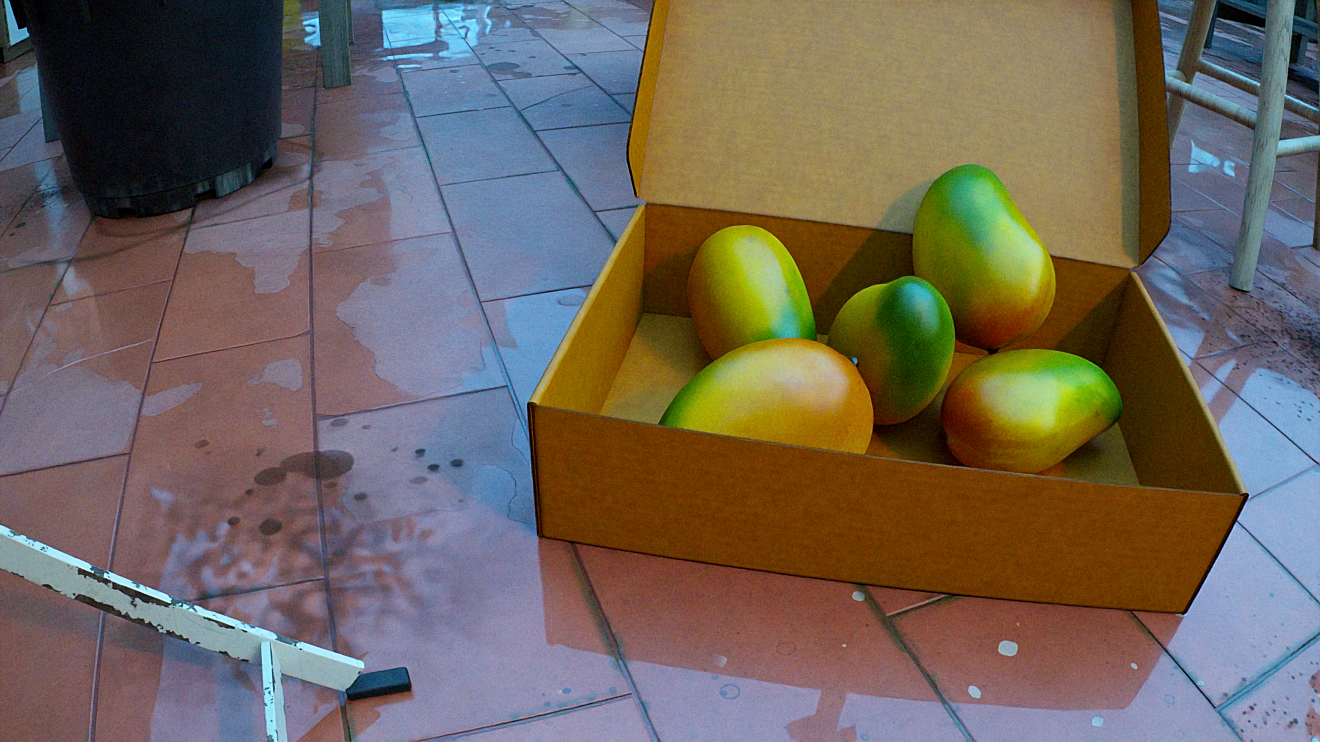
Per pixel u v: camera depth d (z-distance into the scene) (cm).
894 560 48.0
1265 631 44.9
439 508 54.1
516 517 53.7
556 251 84.1
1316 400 66.9
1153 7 60.8
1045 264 55.4
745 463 45.9
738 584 49.7
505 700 42.4
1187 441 49.6
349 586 48.2
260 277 79.2
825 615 47.8
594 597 48.7
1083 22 65.6
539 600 48.2
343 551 50.2
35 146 121.1
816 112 67.8
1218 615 46.4
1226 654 43.8
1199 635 45.2
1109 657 44.4
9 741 35.6
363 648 44.5
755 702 42.8
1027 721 41.2
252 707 40.4
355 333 71.1
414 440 59.7
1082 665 44.1
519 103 125.7
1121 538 44.2
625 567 50.6
